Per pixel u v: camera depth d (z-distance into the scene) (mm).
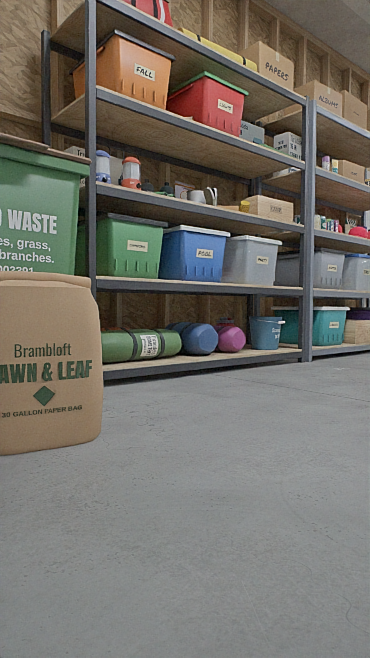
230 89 2779
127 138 2811
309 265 3373
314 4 3848
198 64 2796
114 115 2474
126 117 2499
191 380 2496
